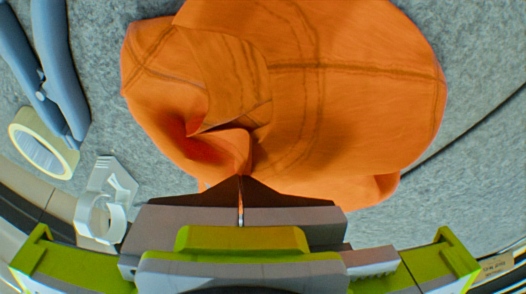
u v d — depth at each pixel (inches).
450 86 5.26
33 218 41.17
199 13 3.29
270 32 3.98
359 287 3.01
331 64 4.44
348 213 10.34
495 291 41.30
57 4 4.05
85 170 10.96
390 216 10.33
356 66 4.38
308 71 4.51
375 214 10.26
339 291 2.43
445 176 7.74
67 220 46.75
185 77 4.93
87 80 6.46
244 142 6.01
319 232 3.71
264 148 6.03
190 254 2.48
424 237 12.19
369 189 6.27
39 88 5.67
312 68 4.48
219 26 3.55
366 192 6.33
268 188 5.14
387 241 12.79
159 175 10.08
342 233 3.75
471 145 6.38
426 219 10.44
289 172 5.90
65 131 7.26
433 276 2.97
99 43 5.46
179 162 6.12
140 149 8.83
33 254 2.70
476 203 9.06
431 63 4.04
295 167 5.75
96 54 5.73
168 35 4.16
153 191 11.33
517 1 2.92
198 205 4.13
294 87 4.69
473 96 5.29
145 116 5.39
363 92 4.48
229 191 4.87
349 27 4.08
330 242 3.80
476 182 7.84
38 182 46.99
